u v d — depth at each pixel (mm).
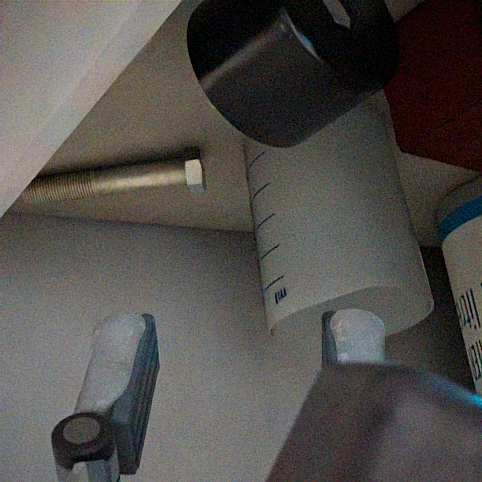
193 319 532
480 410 66
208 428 510
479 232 535
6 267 493
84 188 465
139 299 521
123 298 517
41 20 336
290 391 542
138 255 532
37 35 339
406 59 390
